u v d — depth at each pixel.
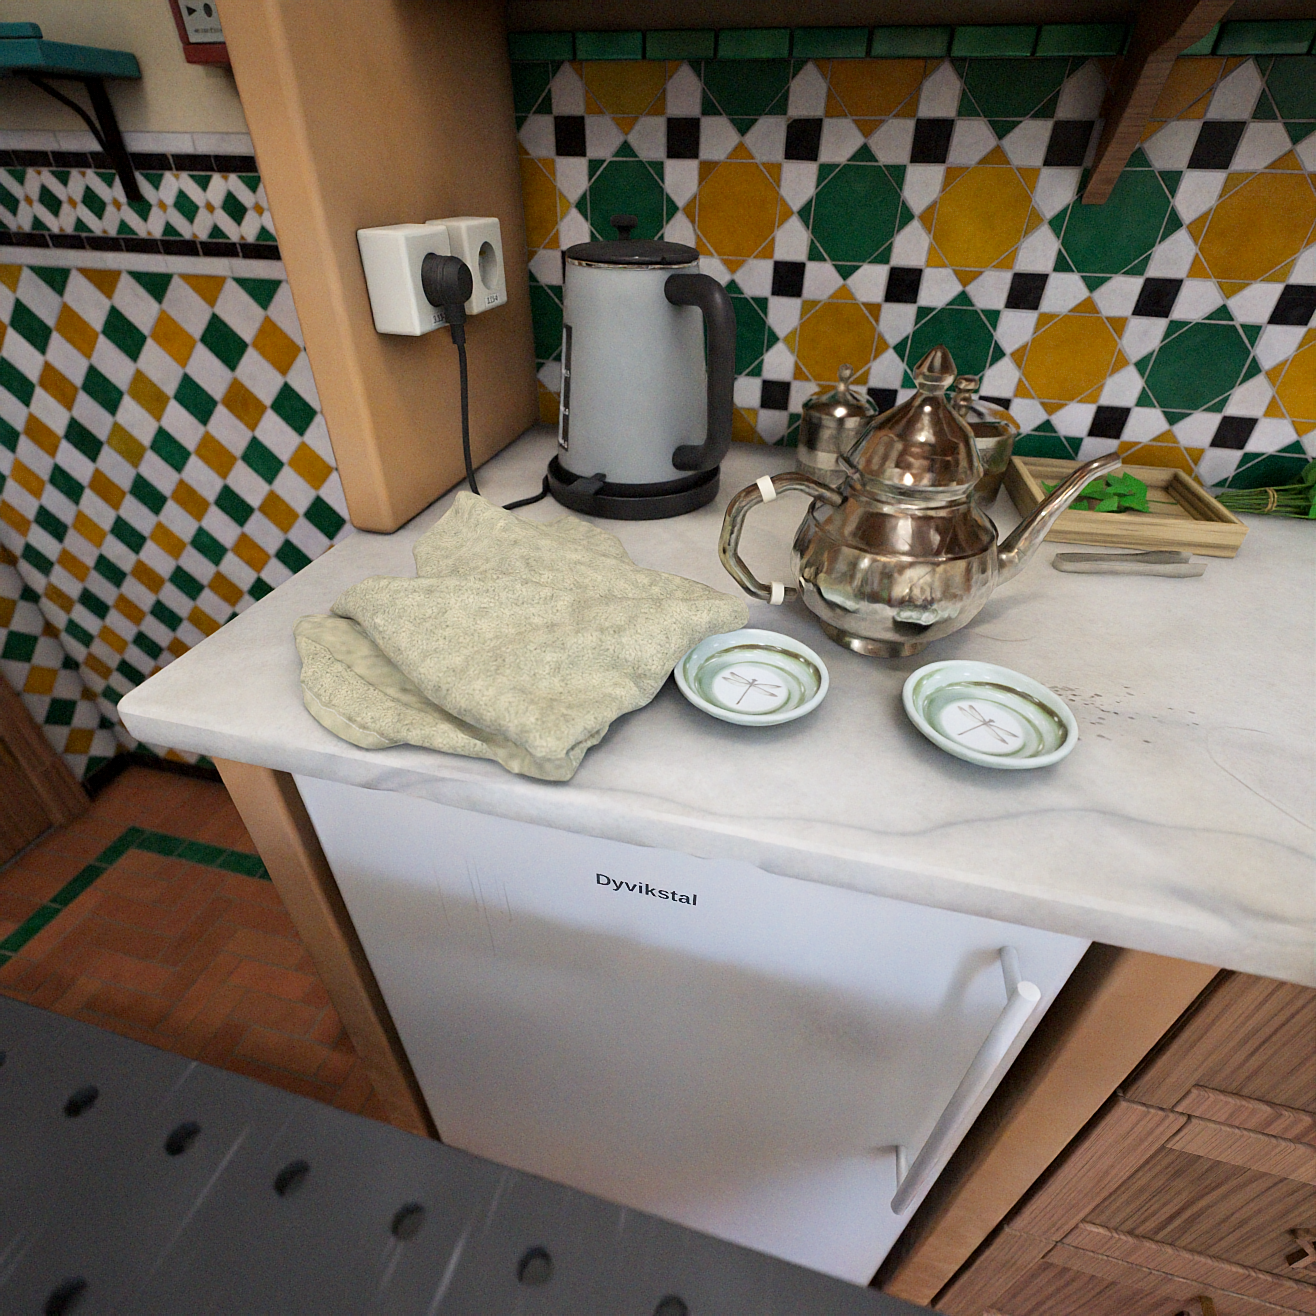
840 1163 0.650
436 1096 0.804
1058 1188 0.577
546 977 0.586
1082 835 0.363
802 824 0.366
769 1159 0.683
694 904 0.478
